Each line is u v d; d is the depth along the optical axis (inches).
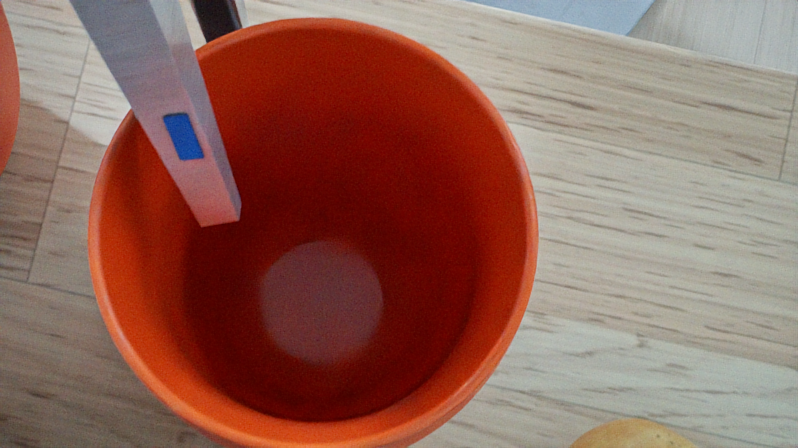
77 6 12.65
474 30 19.35
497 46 19.33
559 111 19.23
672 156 19.18
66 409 18.54
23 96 19.09
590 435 17.60
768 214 19.10
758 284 18.97
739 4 56.93
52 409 18.53
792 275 19.00
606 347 18.81
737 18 56.85
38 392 18.56
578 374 18.75
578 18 56.19
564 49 19.35
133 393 18.58
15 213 18.87
